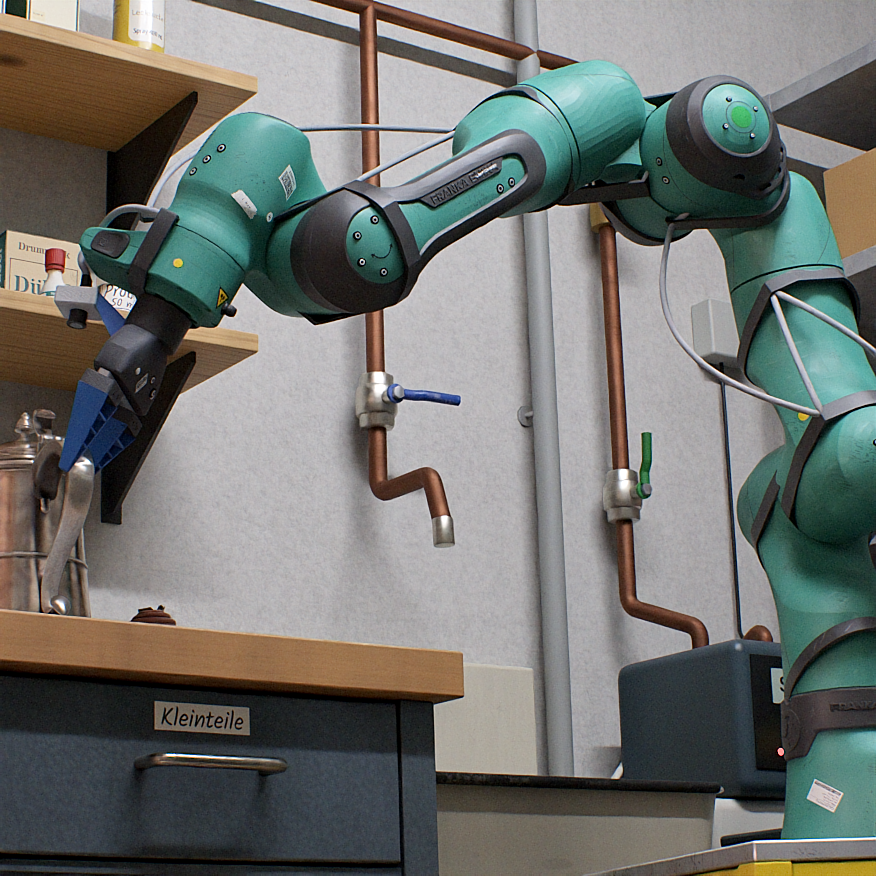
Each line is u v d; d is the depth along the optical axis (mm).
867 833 1694
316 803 1630
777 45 3027
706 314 2750
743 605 2705
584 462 2601
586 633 2536
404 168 2543
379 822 1661
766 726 2274
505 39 2627
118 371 1592
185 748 1574
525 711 2426
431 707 1719
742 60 2971
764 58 3001
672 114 1809
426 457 2456
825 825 1715
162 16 2195
